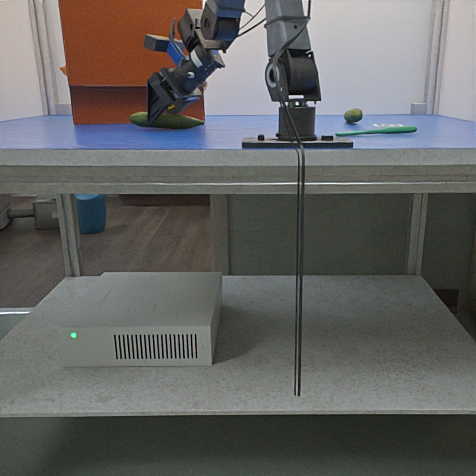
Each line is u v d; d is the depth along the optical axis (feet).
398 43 5.412
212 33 3.343
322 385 3.818
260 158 2.818
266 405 3.584
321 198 6.359
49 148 2.812
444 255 6.633
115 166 2.859
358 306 5.156
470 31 4.653
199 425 4.595
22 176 2.909
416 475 4.019
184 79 3.649
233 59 5.446
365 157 2.821
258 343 4.429
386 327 4.717
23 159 2.812
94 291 4.633
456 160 2.830
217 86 5.527
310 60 2.843
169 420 4.665
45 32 5.240
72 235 5.822
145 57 4.251
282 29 2.758
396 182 2.904
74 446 4.345
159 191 2.904
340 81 5.521
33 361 4.163
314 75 2.842
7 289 7.625
